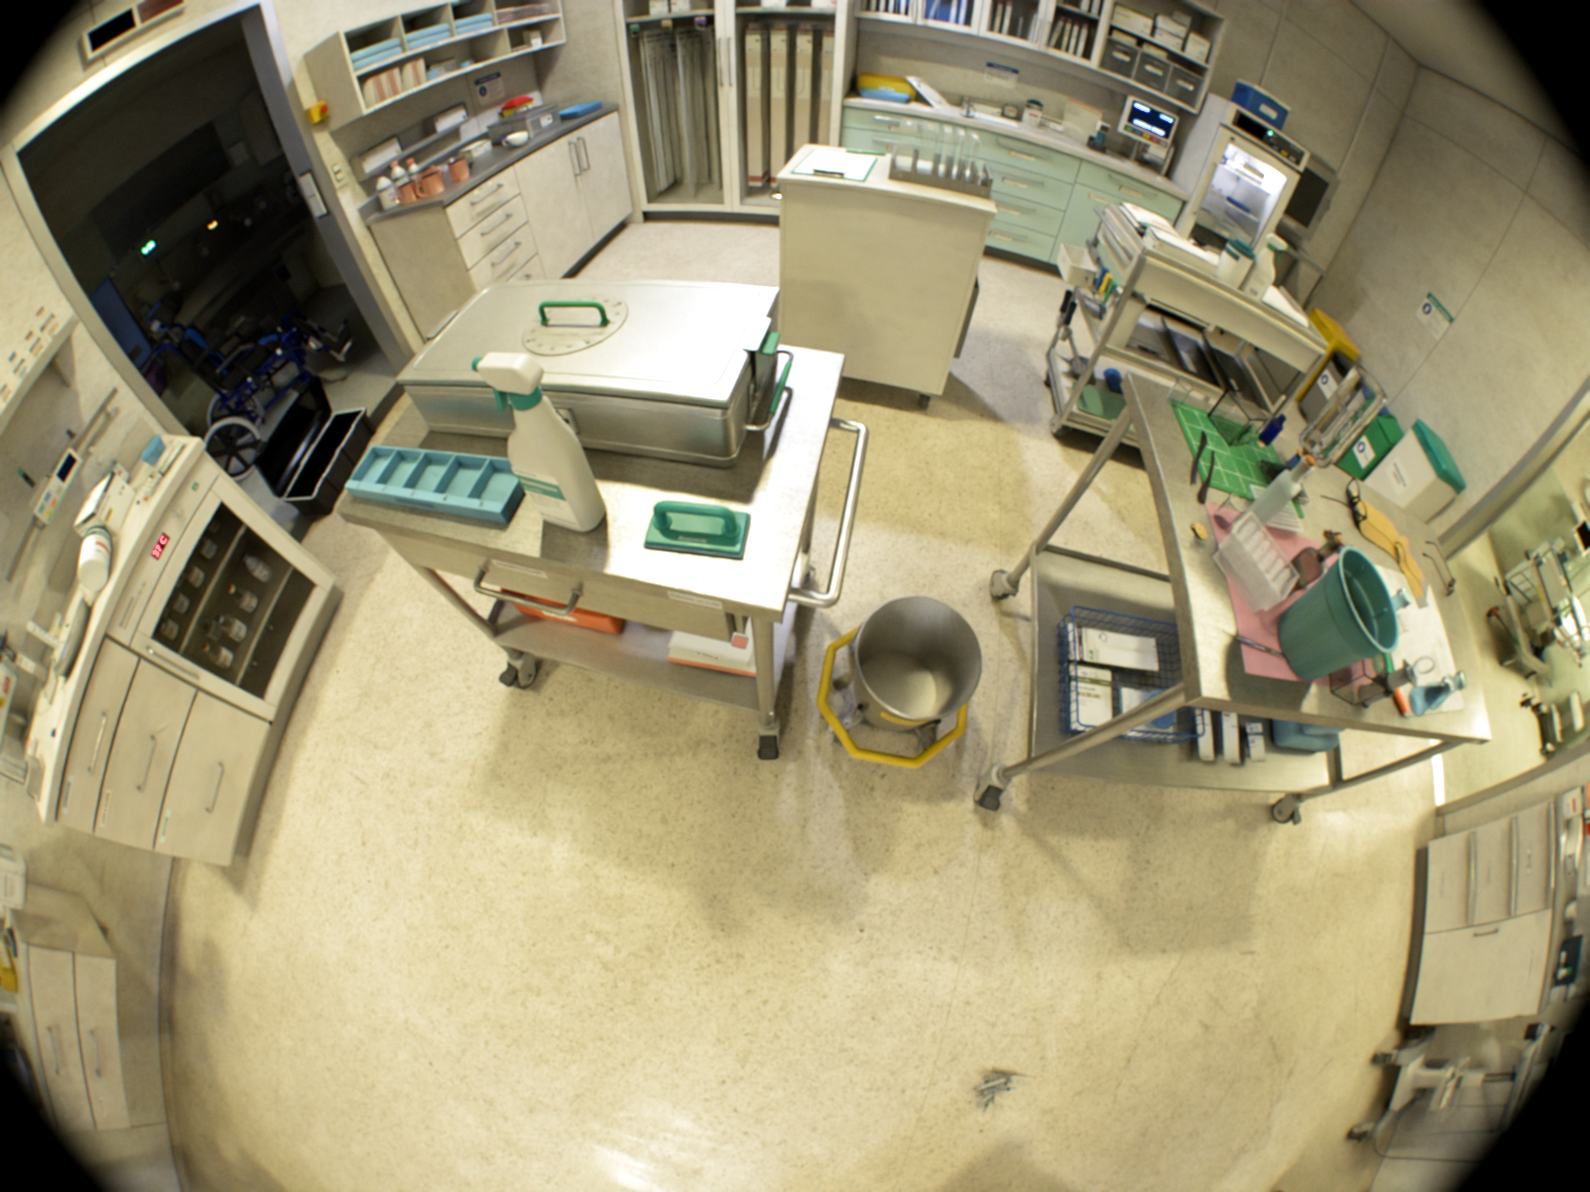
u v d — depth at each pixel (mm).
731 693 1147
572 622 1203
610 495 688
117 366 606
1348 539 636
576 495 593
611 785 1298
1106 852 1181
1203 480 675
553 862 1185
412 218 1474
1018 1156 729
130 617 629
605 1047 938
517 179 1753
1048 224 2406
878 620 1220
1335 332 1830
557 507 613
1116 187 2030
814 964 1077
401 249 1614
